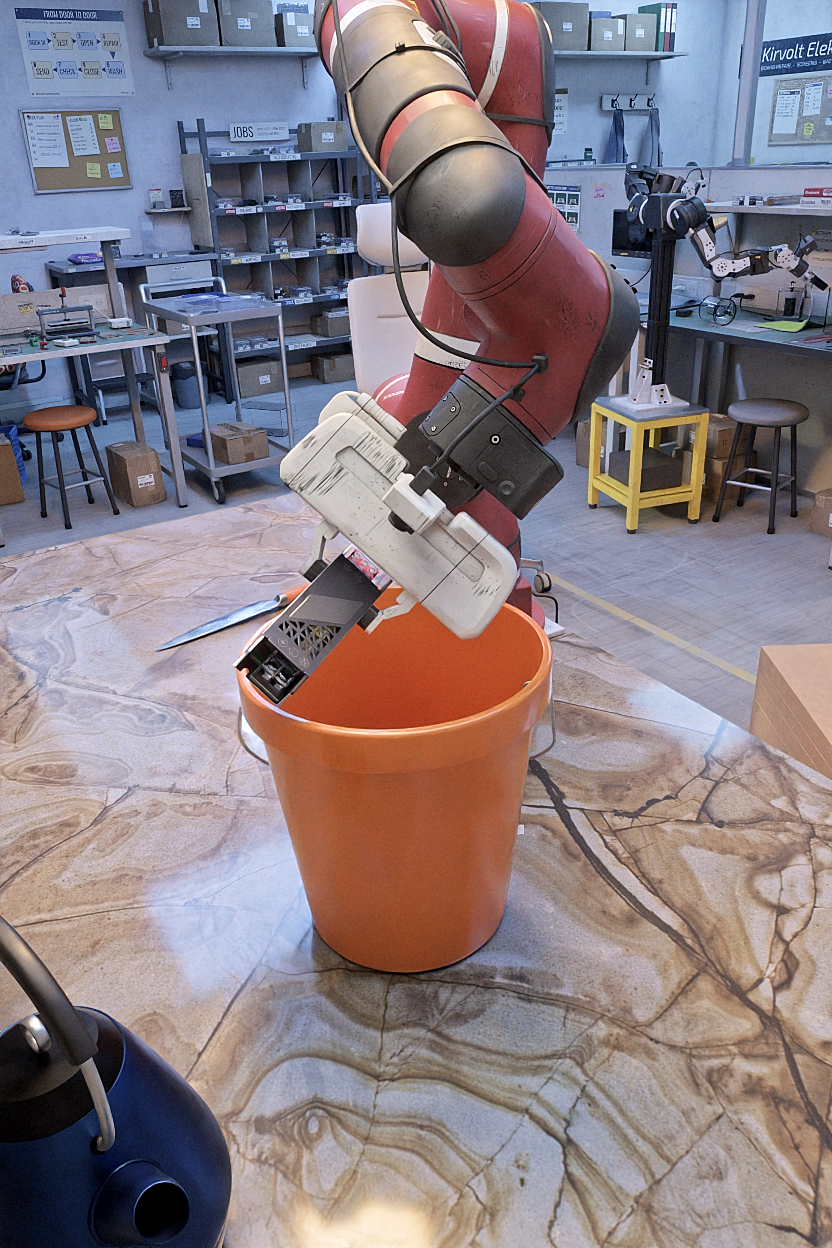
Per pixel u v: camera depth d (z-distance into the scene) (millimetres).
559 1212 647
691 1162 675
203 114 5827
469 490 1098
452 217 597
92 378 5763
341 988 827
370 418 725
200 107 5804
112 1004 821
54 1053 546
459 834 757
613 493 3900
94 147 5558
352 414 726
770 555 3589
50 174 5495
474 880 797
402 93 658
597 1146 688
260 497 4427
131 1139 544
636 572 3497
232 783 1103
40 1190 516
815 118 7197
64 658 1398
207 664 1364
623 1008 797
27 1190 515
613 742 1148
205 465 4399
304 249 6179
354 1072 751
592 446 3999
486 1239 633
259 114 6001
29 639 1458
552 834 1000
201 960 862
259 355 6572
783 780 1067
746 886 920
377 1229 642
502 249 607
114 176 5672
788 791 1049
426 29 741
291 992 825
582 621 3159
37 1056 546
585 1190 660
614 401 3836
